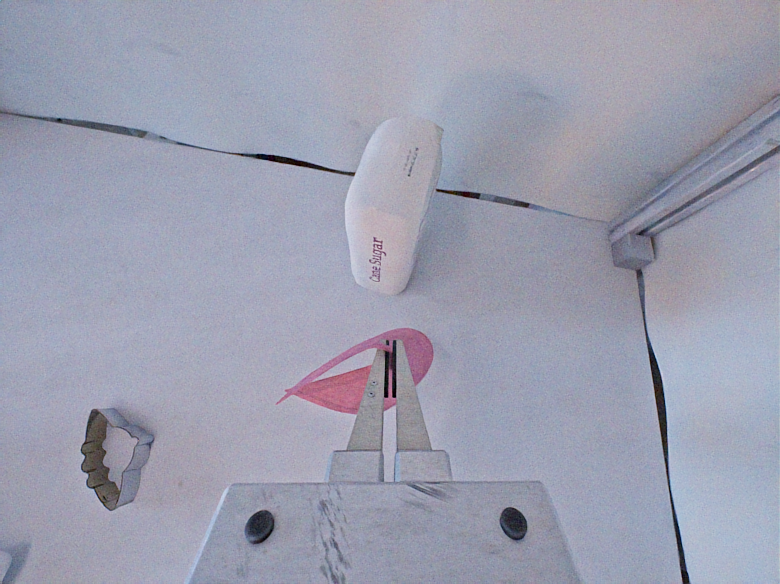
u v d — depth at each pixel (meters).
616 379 0.401
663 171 0.386
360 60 0.319
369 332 0.390
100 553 0.290
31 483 0.303
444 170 0.443
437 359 0.387
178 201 0.429
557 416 0.377
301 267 0.413
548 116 0.350
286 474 0.327
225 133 0.433
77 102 0.431
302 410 0.351
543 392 0.385
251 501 0.073
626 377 0.403
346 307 0.399
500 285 0.433
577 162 0.400
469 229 0.461
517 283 0.436
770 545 0.267
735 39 0.253
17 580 0.277
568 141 0.375
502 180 0.456
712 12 0.242
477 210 0.475
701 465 0.334
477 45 0.286
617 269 0.462
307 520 0.070
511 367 0.393
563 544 0.068
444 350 0.392
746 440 0.303
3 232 0.389
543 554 0.066
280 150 0.463
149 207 0.422
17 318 0.355
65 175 0.426
